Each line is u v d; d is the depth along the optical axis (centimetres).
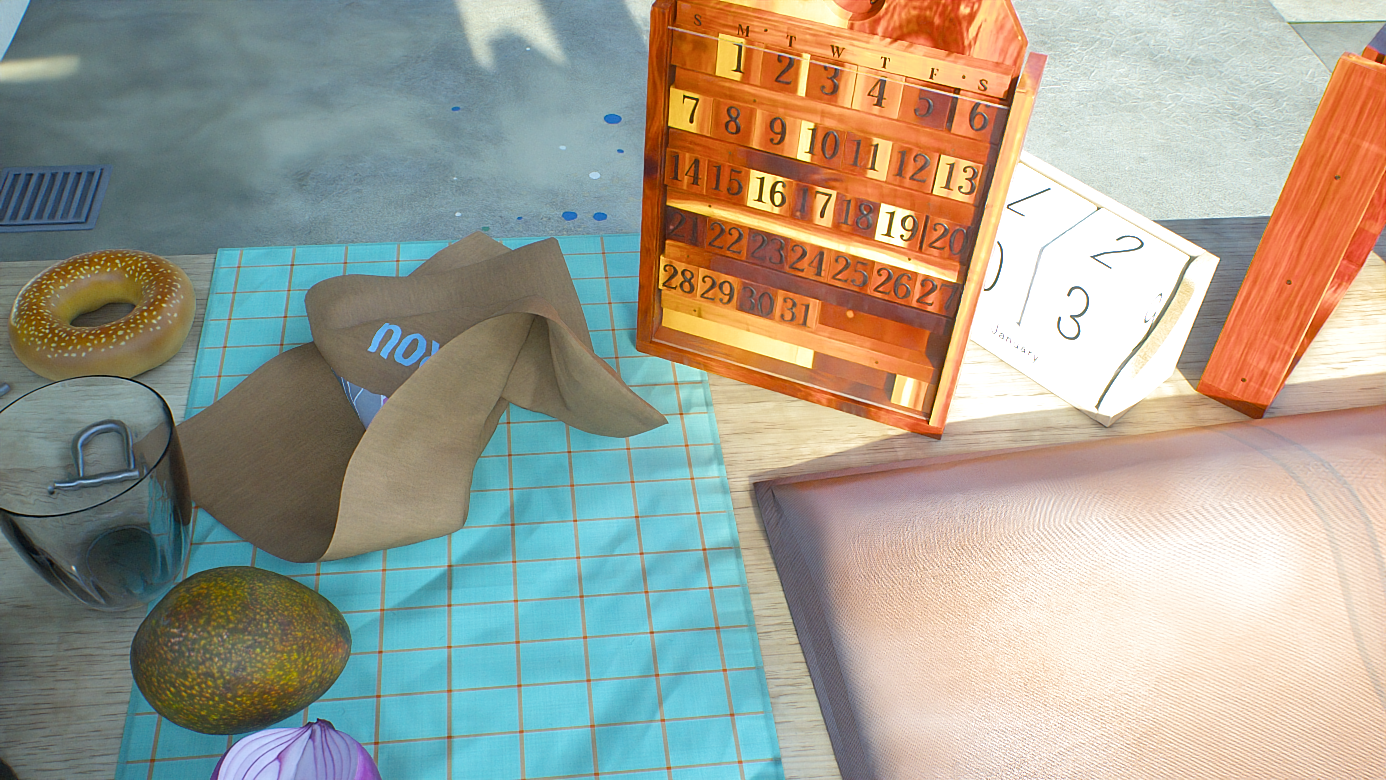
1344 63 65.4
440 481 68.7
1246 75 257.7
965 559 64.7
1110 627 63.7
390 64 245.1
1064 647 63.3
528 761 61.2
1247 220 94.0
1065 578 64.2
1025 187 80.1
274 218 211.2
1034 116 243.4
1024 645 63.2
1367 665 64.9
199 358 78.8
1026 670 62.9
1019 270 78.1
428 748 61.4
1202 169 234.0
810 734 63.0
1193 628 64.3
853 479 72.9
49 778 59.5
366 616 66.4
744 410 78.1
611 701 63.7
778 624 67.4
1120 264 75.2
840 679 64.7
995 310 81.2
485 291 82.3
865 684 62.4
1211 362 79.4
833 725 63.2
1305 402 81.0
